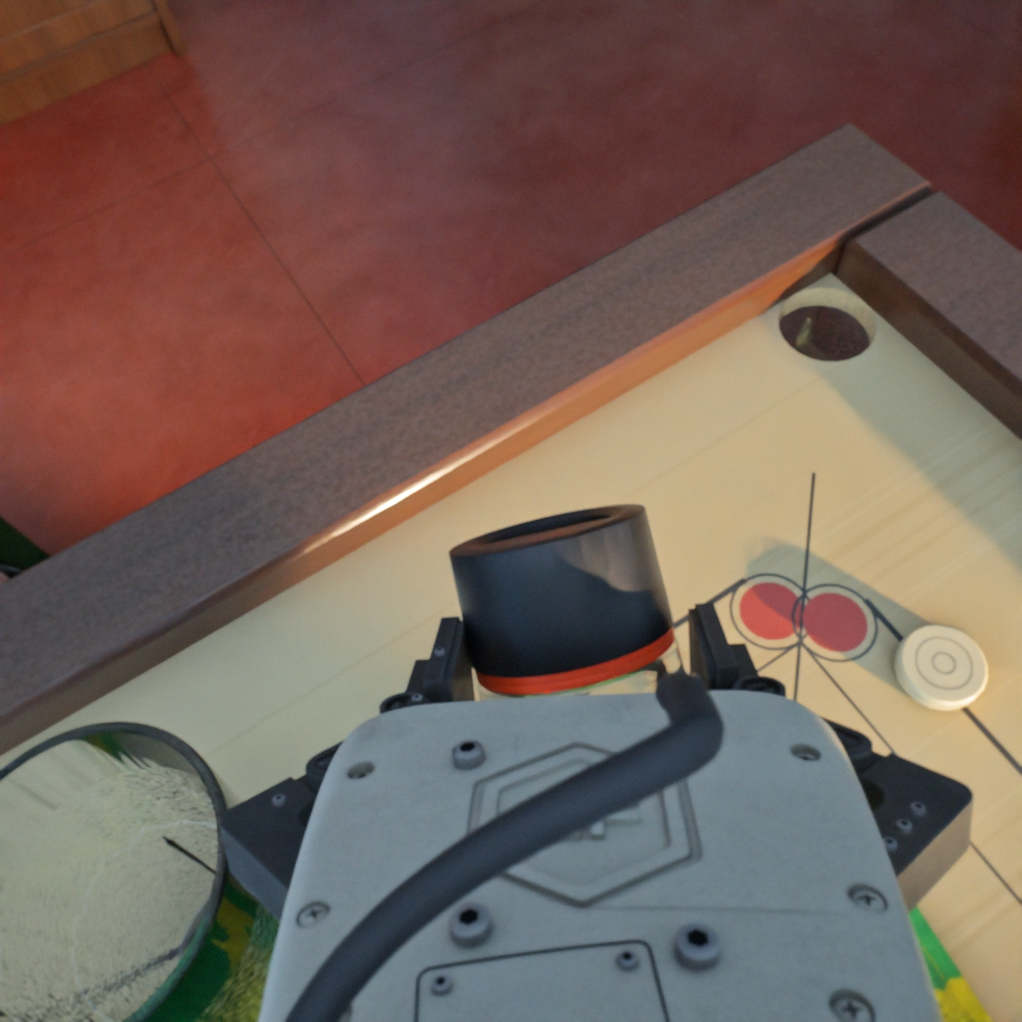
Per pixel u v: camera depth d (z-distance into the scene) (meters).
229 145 1.531
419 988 0.119
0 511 1.209
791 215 0.419
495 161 1.449
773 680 0.212
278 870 0.175
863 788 0.187
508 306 1.299
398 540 0.381
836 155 0.435
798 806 0.148
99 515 1.191
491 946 0.124
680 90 1.490
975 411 0.384
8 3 1.465
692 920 0.125
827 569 0.356
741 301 0.402
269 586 0.365
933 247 0.402
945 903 0.295
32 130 1.601
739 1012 0.111
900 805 0.177
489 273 1.333
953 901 0.295
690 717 0.085
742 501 0.374
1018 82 1.423
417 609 0.364
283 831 0.187
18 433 1.271
